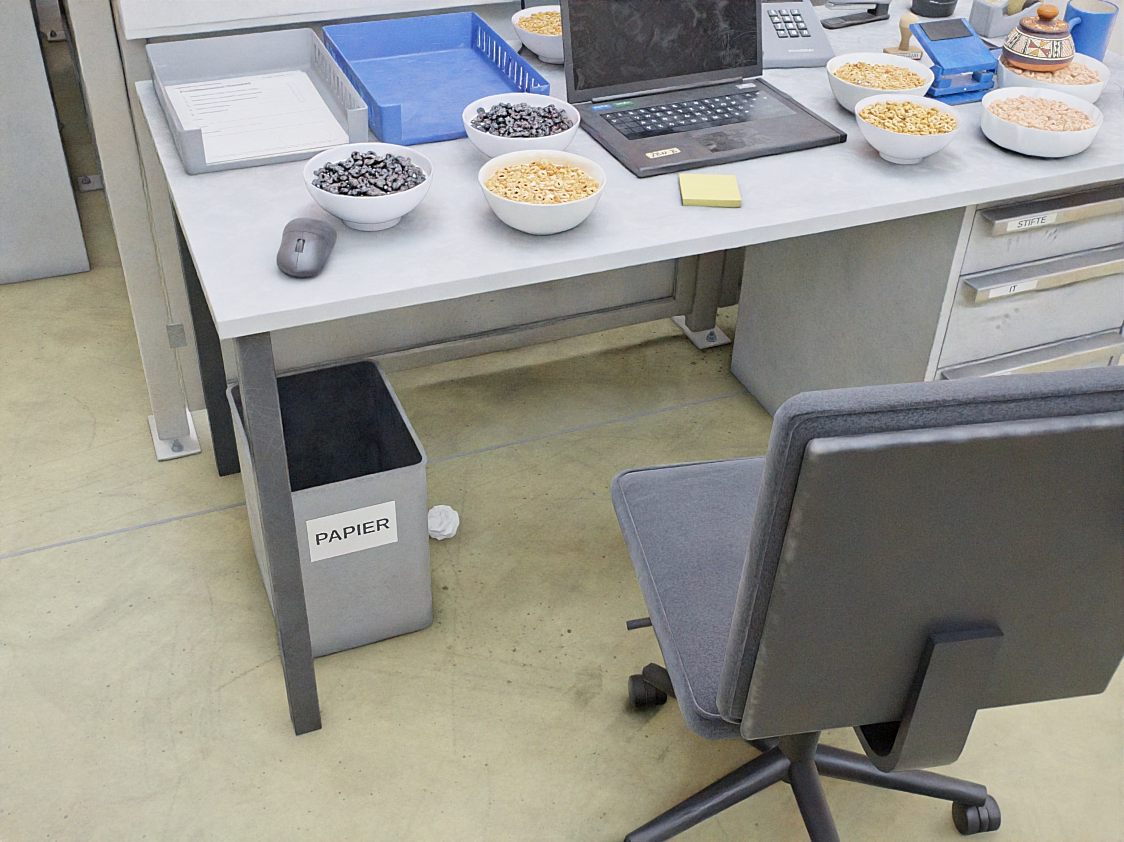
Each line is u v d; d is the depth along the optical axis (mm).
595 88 1842
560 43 1961
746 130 1782
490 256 1491
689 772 1788
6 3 2519
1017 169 1737
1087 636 1216
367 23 1969
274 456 1523
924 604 1133
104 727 1824
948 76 1998
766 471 1040
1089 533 1106
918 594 1121
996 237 1885
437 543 2171
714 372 2633
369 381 2045
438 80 1939
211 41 1892
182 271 2077
